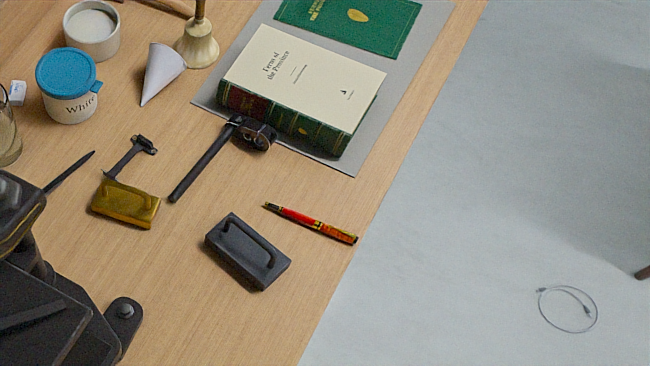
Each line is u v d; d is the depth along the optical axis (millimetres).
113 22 990
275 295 817
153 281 831
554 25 2177
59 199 890
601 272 1792
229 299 817
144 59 995
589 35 2153
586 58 2113
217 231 831
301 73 904
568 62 2108
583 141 1977
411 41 988
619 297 1759
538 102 2045
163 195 888
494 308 1755
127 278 834
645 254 1811
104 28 985
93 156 920
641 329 1719
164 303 817
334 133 864
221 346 790
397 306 1765
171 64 927
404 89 949
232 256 815
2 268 641
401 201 1909
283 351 785
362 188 883
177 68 936
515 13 2206
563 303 1756
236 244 822
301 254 842
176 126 938
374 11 1014
